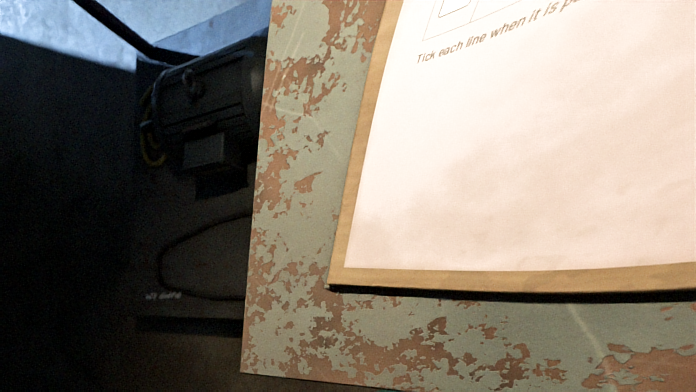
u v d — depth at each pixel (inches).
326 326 9.64
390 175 8.57
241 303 41.63
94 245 58.50
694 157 6.94
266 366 10.49
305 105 9.48
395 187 8.54
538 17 7.55
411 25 8.29
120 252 56.12
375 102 8.63
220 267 42.50
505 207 7.73
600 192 7.24
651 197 7.06
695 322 7.10
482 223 7.89
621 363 7.38
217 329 49.31
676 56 7.03
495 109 7.75
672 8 7.07
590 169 7.28
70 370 63.60
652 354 7.26
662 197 7.03
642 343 7.28
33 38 60.87
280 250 10.04
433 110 8.15
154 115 37.30
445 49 8.05
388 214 8.64
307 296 9.80
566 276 7.44
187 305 45.01
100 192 57.00
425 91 8.20
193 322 51.00
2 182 67.70
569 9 7.42
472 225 7.96
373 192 8.75
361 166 8.84
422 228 8.36
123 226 55.44
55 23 58.39
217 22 40.52
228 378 49.14
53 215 62.27
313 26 9.29
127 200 54.68
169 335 53.09
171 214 45.05
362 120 8.77
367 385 9.30
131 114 53.10
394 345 8.95
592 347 7.50
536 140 7.53
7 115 65.45
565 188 7.39
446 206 8.14
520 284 7.71
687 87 6.98
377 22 8.71
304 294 9.83
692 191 6.94
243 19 39.20
